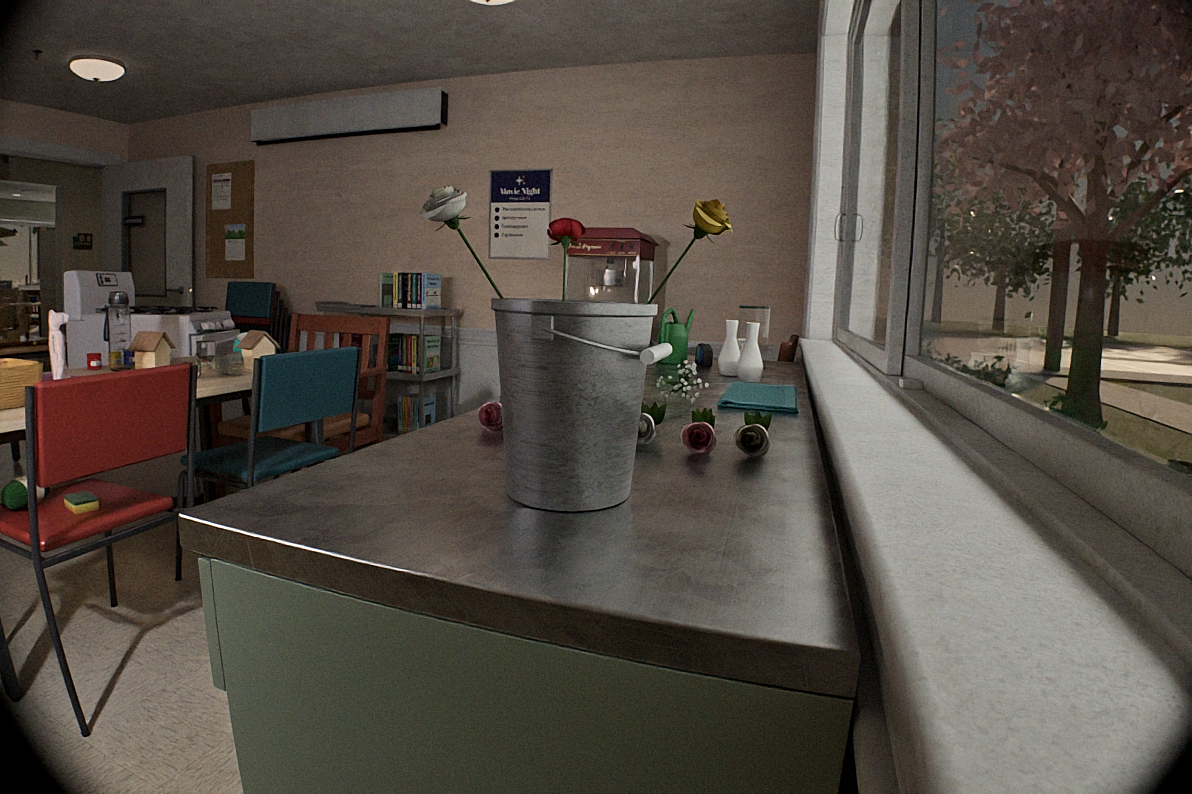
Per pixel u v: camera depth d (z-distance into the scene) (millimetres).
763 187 3357
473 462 726
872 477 497
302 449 2172
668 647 387
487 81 3770
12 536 1268
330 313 4282
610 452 575
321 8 2797
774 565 473
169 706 1367
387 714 462
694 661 383
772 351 3410
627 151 3557
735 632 375
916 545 355
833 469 798
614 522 552
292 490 595
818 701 362
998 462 514
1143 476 332
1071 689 208
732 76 3345
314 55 3418
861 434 661
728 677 378
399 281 3615
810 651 361
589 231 3147
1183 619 233
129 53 3197
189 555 2218
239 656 507
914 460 555
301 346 4384
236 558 493
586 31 3082
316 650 477
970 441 595
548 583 430
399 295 3624
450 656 437
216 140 4471
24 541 1252
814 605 409
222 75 3695
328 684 477
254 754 518
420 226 4003
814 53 3206
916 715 206
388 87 3980
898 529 381
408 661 449
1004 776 167
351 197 4141
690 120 3436
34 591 1781
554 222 729
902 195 1105
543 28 3058
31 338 2785
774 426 999
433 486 632
